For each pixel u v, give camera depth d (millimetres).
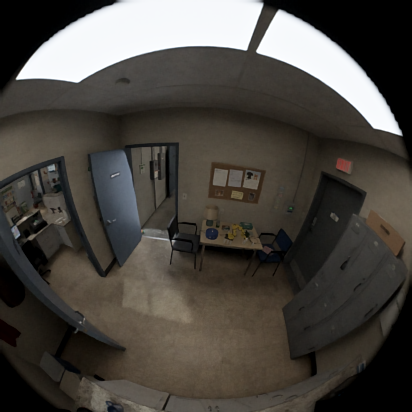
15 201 3170
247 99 1018
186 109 1608
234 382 792
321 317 784
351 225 694
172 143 1913
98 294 1744
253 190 2086
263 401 318
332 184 1348
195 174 2138
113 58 314
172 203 4907
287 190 1969
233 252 2839
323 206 1597
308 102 571
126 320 1483
